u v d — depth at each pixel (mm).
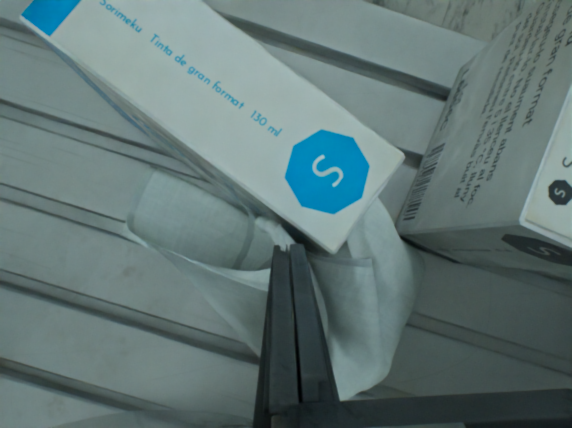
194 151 161
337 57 298
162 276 273
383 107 291
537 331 286
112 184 276
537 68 180
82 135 289
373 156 162
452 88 292
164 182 267
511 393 80
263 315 203
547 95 162
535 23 202
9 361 265
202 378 270
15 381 263
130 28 160
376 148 162
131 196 276
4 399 262
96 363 267
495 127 195
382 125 290
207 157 158
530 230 146
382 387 288
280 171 159
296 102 162
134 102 158
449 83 295
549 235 144
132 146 290
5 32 291
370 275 229
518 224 145
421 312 282
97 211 274
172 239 266
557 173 145
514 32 224
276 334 93
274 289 115
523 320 285
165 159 291
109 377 266
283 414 73
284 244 147
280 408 72
